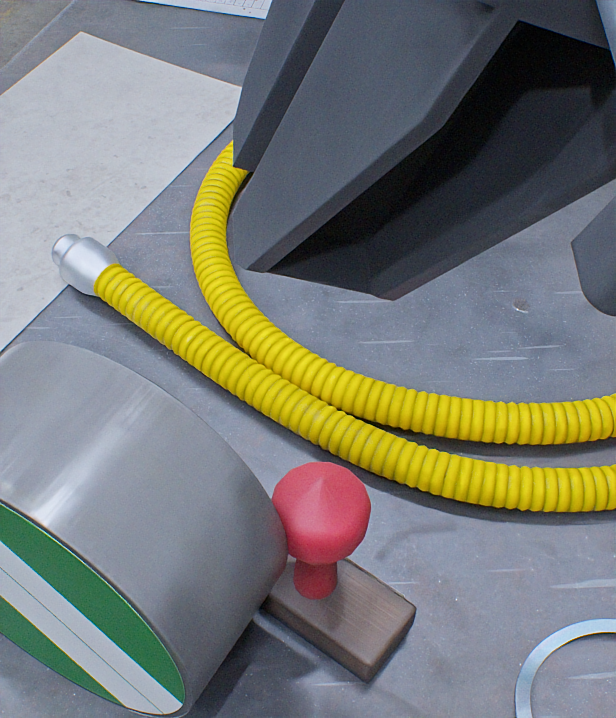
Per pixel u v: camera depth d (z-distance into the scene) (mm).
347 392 381
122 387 266
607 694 323
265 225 148
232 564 268
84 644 287
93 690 314
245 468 271
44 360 275
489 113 137
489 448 383
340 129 126
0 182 475
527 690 321
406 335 419
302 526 286
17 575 276
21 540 254
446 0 104
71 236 427
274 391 379
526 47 131
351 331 420
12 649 329
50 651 309
